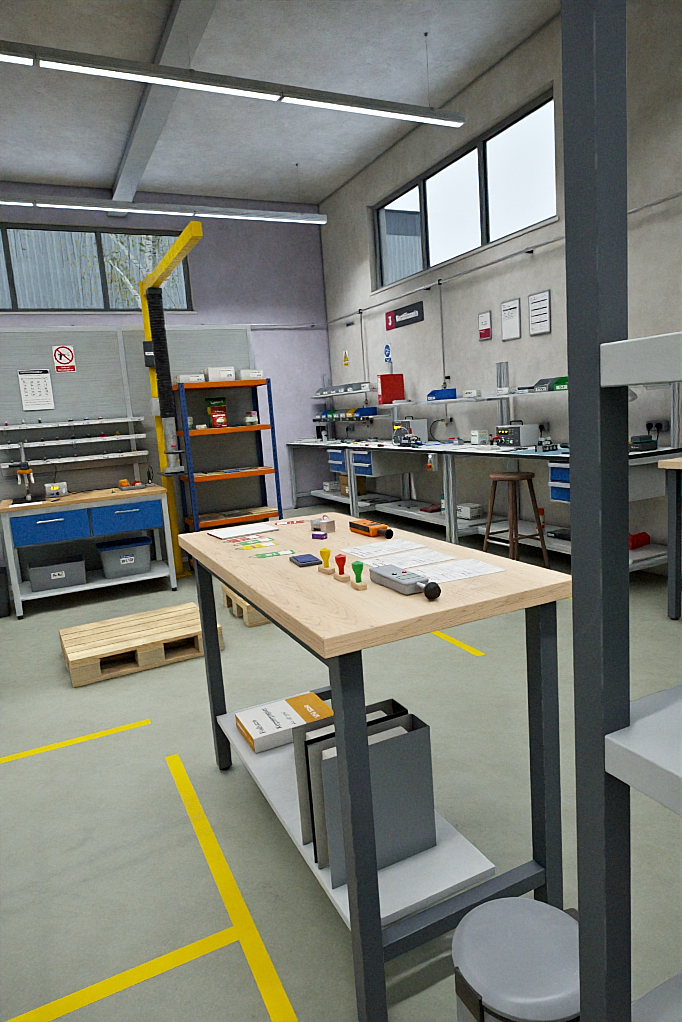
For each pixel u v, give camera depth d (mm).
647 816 1978
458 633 3649
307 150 6737
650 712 607
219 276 8072
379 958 1324
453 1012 1390
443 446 5863
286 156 6854
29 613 4683
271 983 1493
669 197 3981
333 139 6510
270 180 7523
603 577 550
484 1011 1030
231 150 6596
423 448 5794
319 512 8353
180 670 3406
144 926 1690
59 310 7405
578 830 616
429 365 6700
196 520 5224
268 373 8485
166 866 1912
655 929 1564
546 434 5306
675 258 4076
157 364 4882
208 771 2410
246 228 8155
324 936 1616
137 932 1672
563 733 2495
